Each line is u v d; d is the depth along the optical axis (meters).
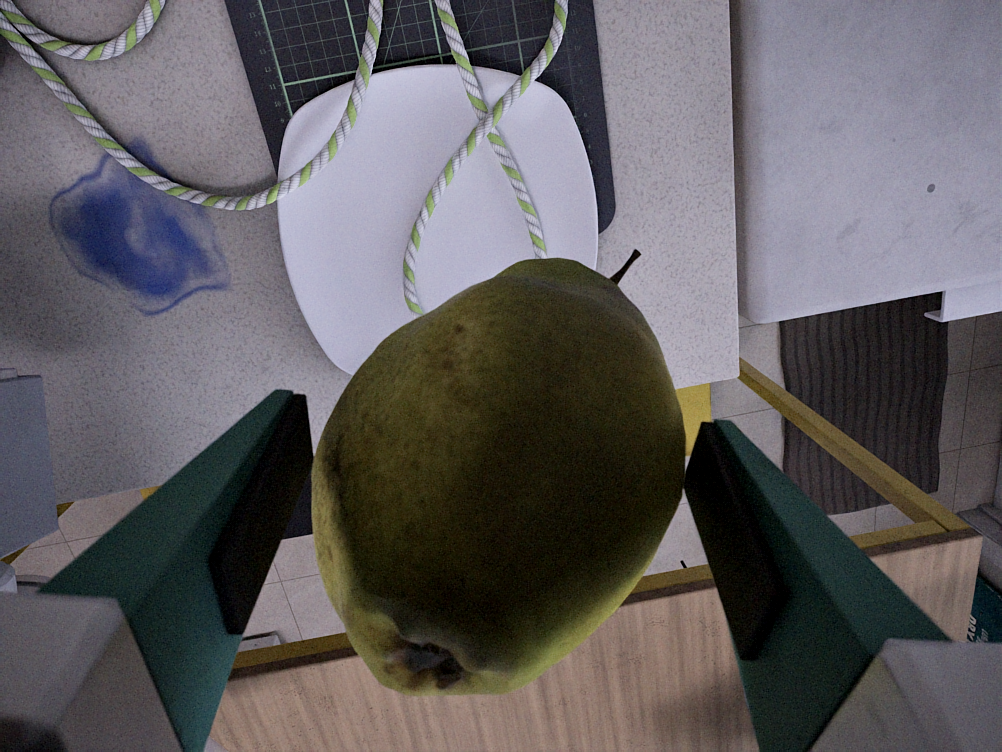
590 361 0.085
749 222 0.503
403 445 0.082
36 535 0.311
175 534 0.062
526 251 0.425
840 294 0.524
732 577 0.080
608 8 0.386
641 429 0.084
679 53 0.400
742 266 0.527
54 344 0.426
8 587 0.321
